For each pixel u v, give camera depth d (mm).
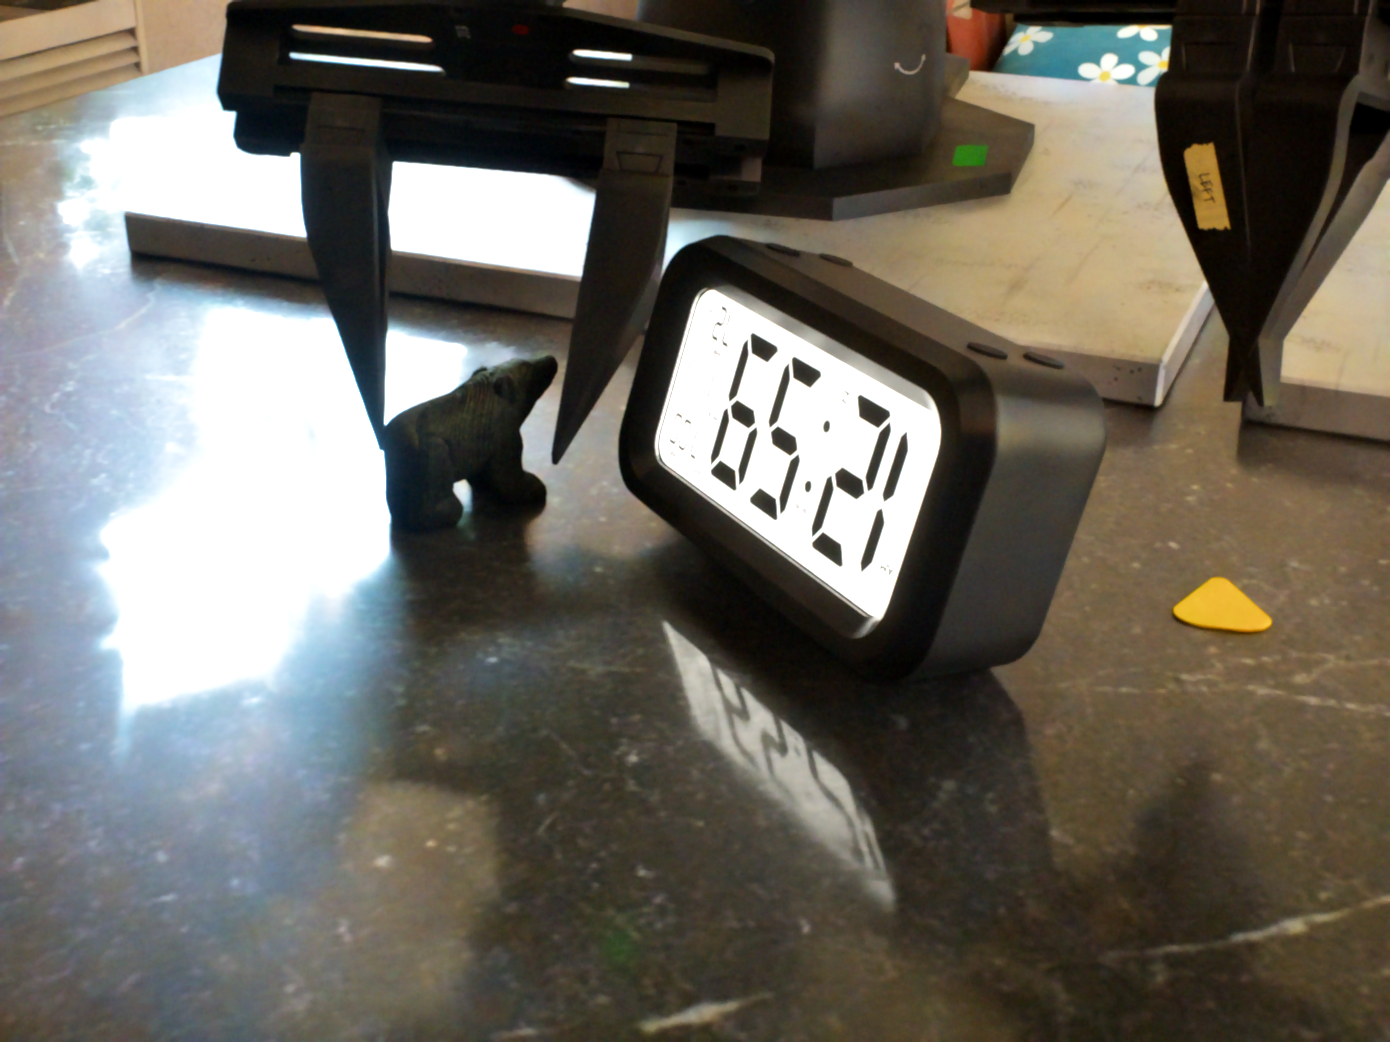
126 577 461
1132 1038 311
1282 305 425
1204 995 321
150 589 455
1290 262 414
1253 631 440
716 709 406
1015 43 2698
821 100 718
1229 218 418
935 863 355
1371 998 321
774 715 404
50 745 391
